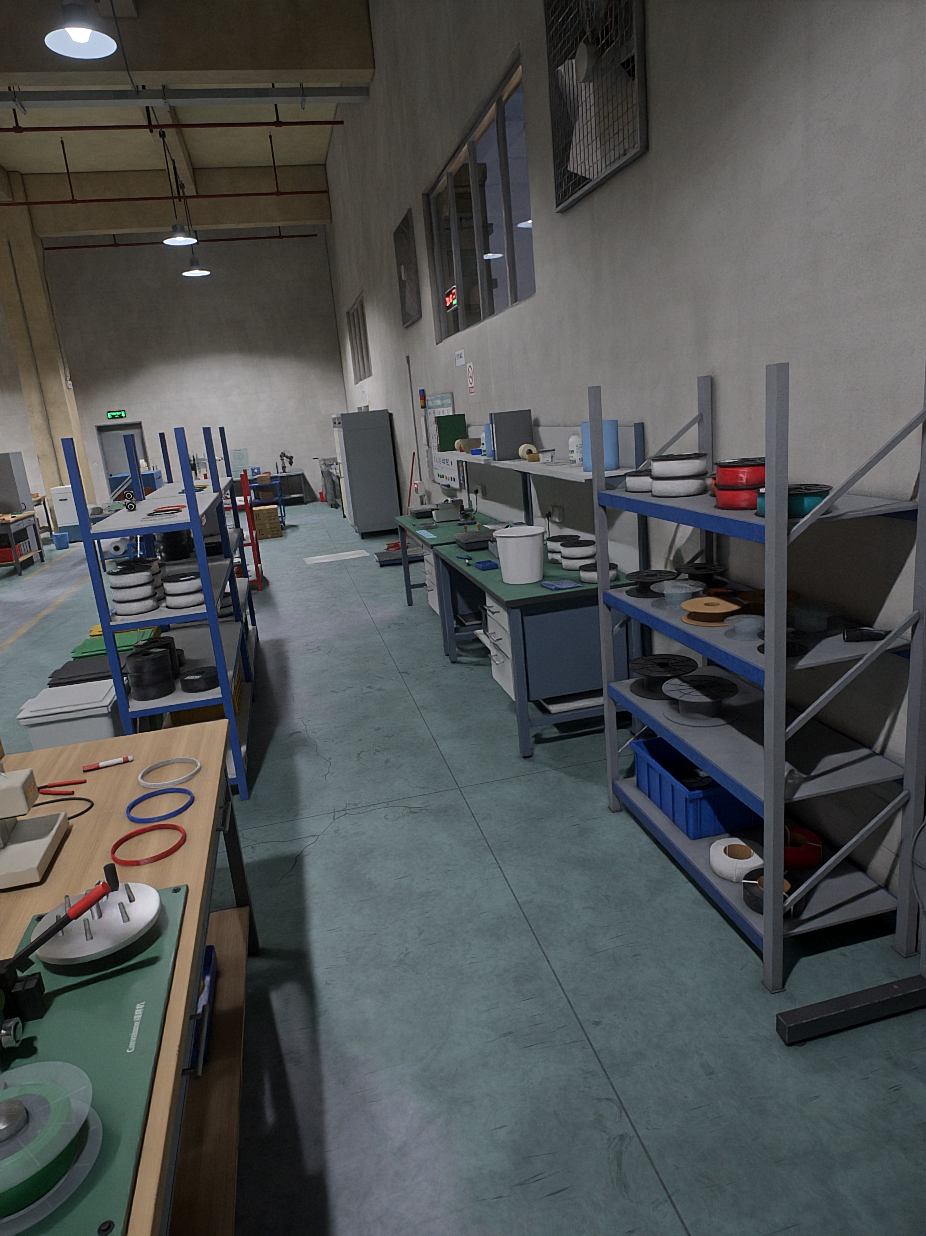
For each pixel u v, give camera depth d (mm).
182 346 16956
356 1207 1826
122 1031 1247
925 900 1883
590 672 4068
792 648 2253
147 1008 1292
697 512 2366
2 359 16249
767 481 1999
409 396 9882
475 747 4228
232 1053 2051
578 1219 1752
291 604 7998
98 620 8116
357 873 3165
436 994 2468
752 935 2412
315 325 17466
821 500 2101
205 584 3605
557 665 4016
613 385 4020
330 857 3299
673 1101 2019
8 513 12447
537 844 3248
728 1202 1758
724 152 2830
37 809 2075
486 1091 2102
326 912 2933
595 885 2939
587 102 3855
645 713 2953
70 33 5624
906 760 2310
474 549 5236
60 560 12648
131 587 3622
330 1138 2008
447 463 8152
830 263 2395
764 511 2162
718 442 3145
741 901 2534
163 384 17039
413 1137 1989
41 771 2316
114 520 3785
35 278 14377
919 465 2175
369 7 8762
